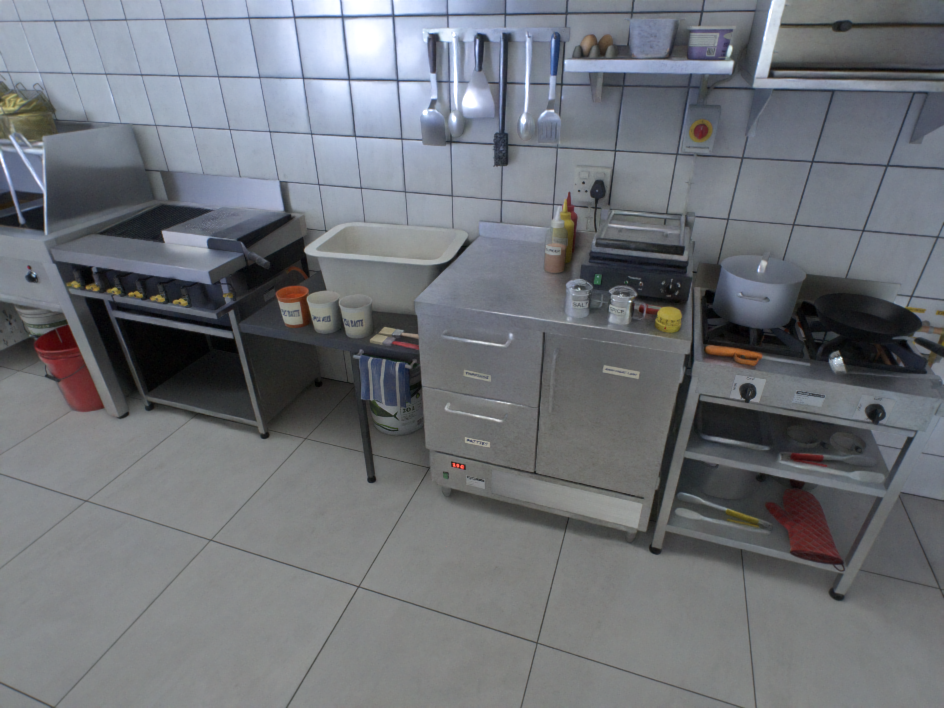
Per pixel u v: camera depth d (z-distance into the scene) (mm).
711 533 1805
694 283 1936
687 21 1651
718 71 1501
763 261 1550
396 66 1995
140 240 2209
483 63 1893
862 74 1271
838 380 1424
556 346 1587
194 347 2856
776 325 1574
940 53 1480
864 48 1526
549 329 1565
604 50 1635
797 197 1783
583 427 1696
